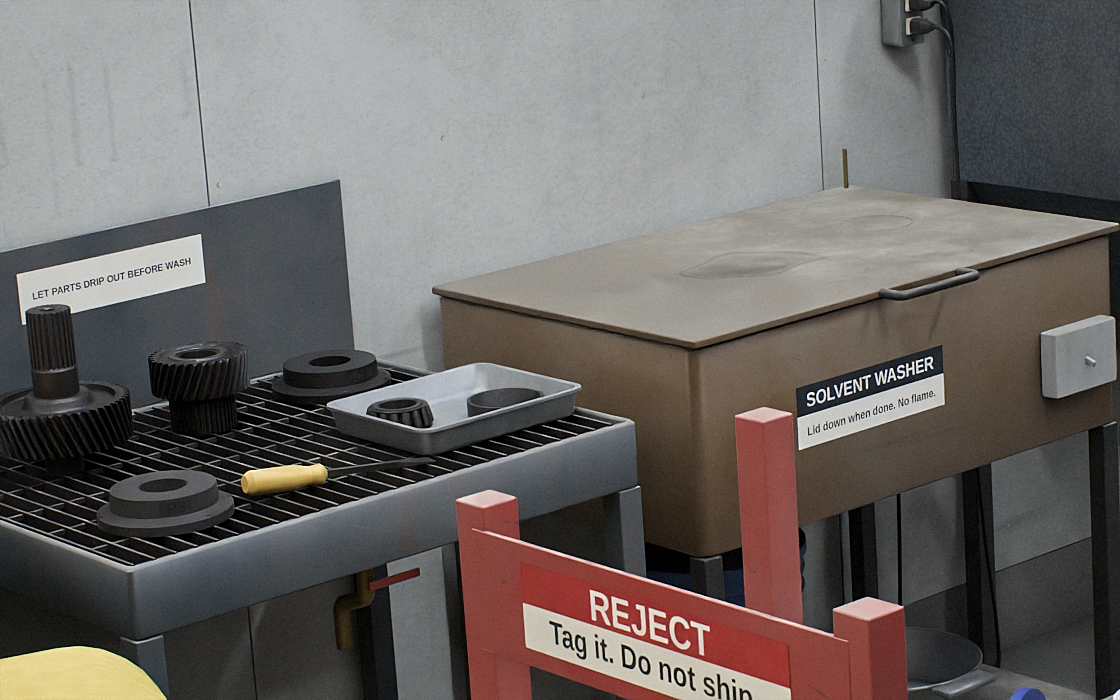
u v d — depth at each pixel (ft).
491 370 14.162
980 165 17.424
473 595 8.107
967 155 17.485
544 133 15.800
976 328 15.115
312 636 15.291
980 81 17.293
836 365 14.519
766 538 8.697
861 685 7.013
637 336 14.164
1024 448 15.471
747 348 14.128
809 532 17.465
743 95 16.661
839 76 17.110
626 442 13.548
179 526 12.367
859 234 15.816
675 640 7.489
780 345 14.262
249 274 14.676
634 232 16.292
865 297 14.533
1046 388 15.448
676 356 14.001
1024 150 17.146
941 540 18.193
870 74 17.265
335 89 14.916
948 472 15.130
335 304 15.027
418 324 15.446
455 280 15.559
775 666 7.222
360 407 13.795
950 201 16.463
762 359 14.199
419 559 15.662
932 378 14.958
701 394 13.988
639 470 14.374
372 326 15.262
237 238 14.603
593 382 14.503
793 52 16.857
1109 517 15.980
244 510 12.640
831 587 17.644
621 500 13.579
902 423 14.868
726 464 14.145
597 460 13.453
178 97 14.347
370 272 15.207
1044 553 18.815
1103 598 16.096
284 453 13.587
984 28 17.188
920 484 15.012
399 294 15.343
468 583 8.113
